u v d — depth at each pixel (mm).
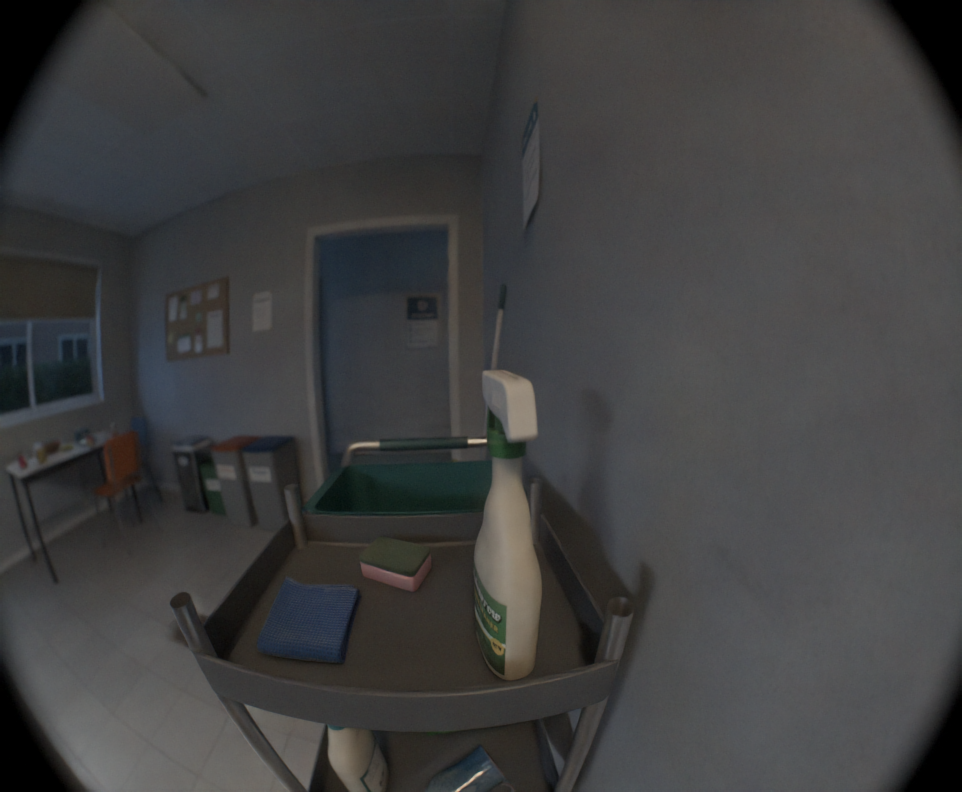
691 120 180
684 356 247
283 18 671
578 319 506
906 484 52
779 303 138
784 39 63
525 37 634
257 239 2108
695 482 232
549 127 556
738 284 173
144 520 1656
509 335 1210
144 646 697
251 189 2020
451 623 334
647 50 200
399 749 415
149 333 2052
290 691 182
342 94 1329
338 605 325
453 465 761
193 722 533
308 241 2164
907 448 53
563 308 579
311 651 250
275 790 461
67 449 962
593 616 286
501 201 1291
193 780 331
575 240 492
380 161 2135
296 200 2102
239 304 2172
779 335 141
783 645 112
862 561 72
